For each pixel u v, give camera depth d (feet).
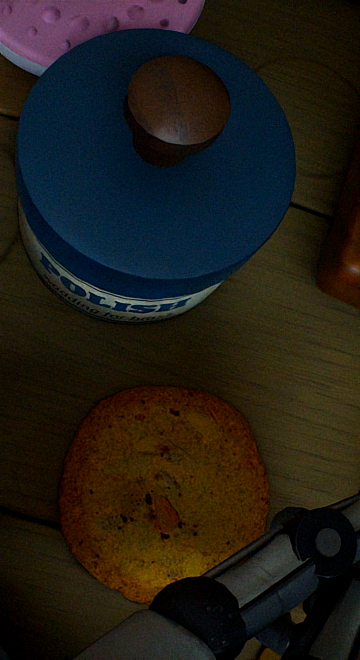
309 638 0.409
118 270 0.591
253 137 0.646
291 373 0.804
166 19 0.707
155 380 0.767
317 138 0.881
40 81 0.611
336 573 0.429
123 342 0.768
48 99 0.609
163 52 0.646
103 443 0.719
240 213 0.625
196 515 0.721
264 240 0.626
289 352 0.809
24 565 0.694
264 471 0.762
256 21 0.904
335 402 0.808
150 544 0.705
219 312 0.800
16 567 0.692
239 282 0.813
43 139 0.600
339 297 0.784
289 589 0.413
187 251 0.606
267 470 0.773
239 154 0.638
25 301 0.754
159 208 0.609
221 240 0.616
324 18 0.933
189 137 0.542
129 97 0.541
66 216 0.589
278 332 0.811
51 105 0.608
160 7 0.717
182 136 0.540
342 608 0.444
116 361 0.762
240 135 0.643
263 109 0.655
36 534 0.704
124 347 0.768
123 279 0.604
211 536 0.721
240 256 0.617
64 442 0.732
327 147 0.881
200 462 0.733
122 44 0.638
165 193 0.614
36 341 0.748
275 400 0.793
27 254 0.749
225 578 0.417
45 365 0.744
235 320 0.802
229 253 0.615
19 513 0.710
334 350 0.822
